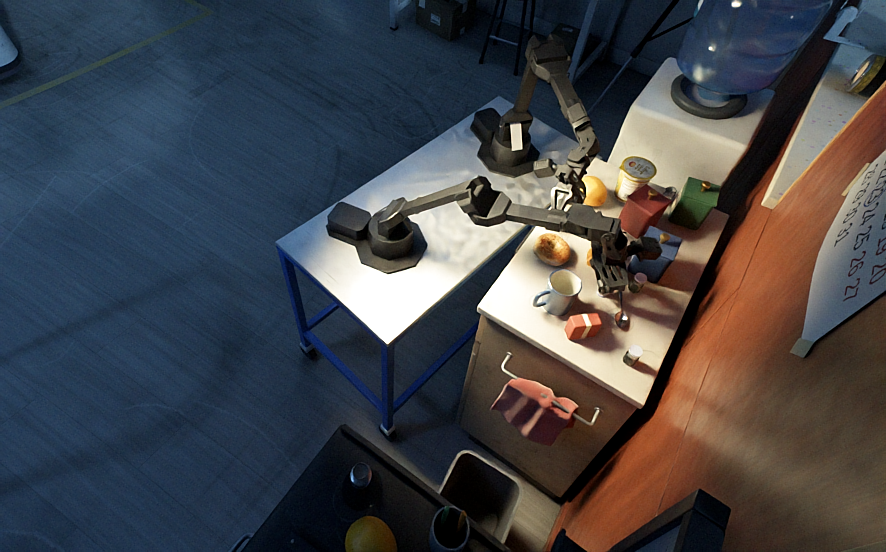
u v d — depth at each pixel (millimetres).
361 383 1821
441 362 1889
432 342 2163
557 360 1278
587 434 1420
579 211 1201
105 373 2008
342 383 2032
